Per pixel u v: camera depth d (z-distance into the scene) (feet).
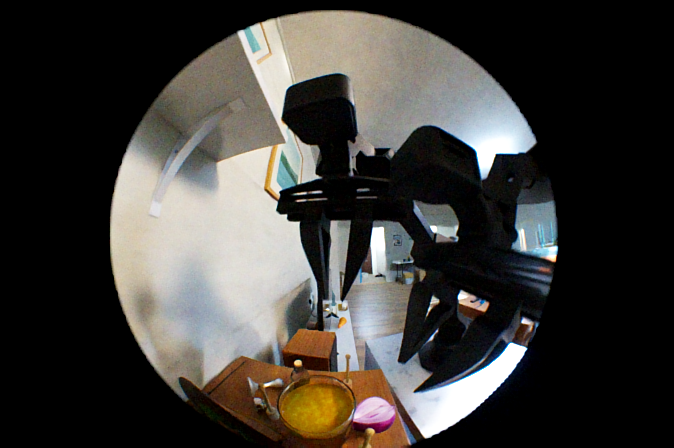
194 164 0.628
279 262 2.192
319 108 0.188
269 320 1.620
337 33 0.958
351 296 10.091
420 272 12.216
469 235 0.217
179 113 0.290
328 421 0.189
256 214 1.562
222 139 0.640
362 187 0.408
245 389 0.478
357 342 4.108
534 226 3.791
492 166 0.236
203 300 0.695
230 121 0.528
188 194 0.622
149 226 0.337
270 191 1.811
